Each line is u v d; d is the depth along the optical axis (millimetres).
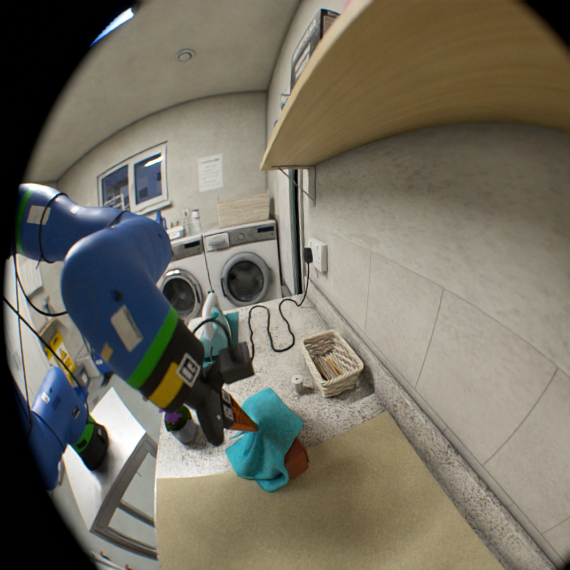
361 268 471
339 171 473
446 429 270
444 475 248
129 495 414
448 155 191
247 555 145
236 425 233
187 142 1300
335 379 418
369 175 364
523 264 136
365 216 412
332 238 596
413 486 258
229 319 744
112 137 662
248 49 690
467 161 169
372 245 410
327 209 591
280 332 688
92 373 1027
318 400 452
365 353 487
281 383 494
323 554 167
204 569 92
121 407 308
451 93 102
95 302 72
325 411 425
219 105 1275
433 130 196
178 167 1369
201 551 120
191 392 160
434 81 94
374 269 421
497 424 174
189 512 176
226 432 353
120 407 306
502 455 156
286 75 756
